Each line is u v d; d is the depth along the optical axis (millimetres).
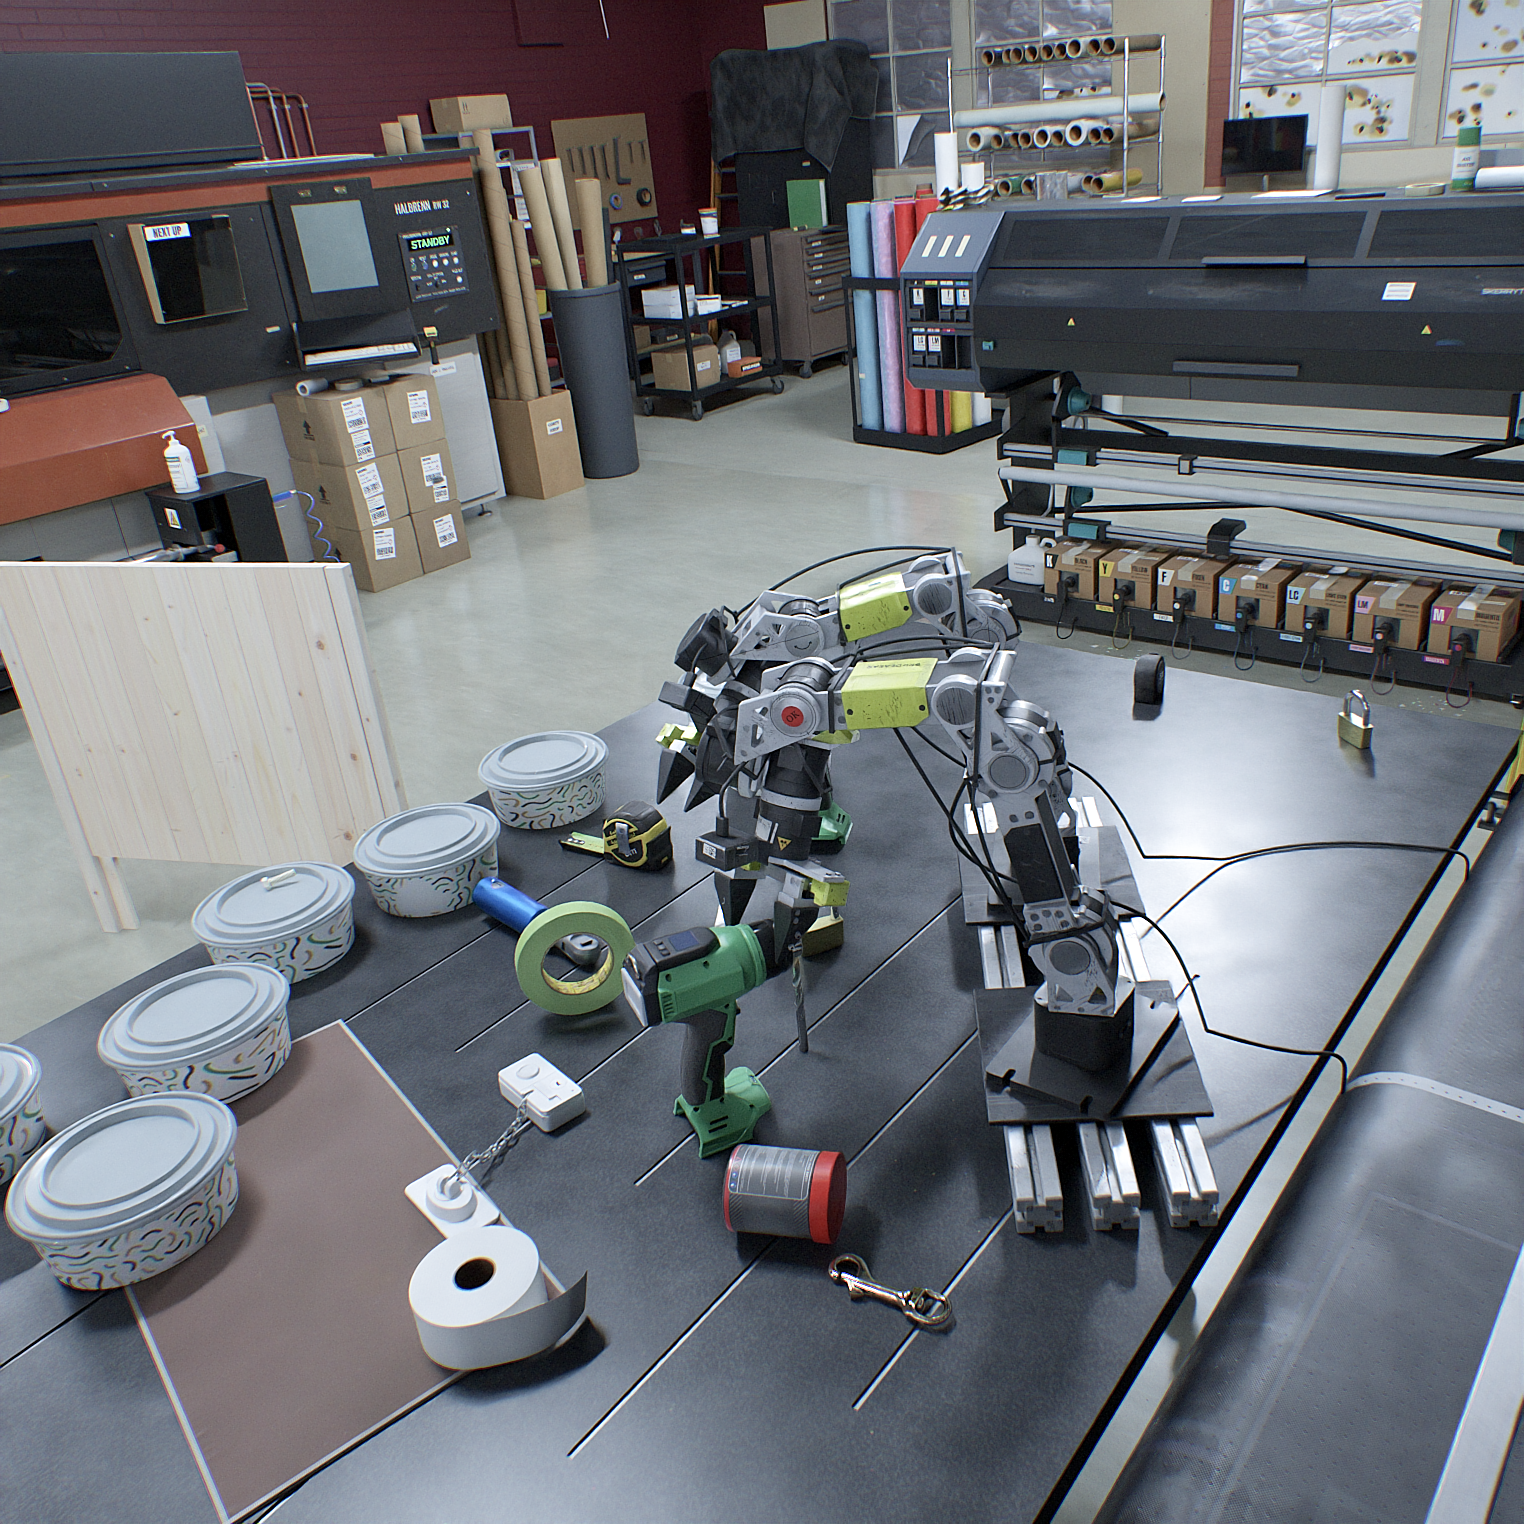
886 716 1202
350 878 1705
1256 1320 1100
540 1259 1203
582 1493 1003
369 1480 1028
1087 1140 1231
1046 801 1252
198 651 3114
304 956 1629
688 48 10731
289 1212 1283
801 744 1258
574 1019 1525
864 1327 1114
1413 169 8123
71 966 3435
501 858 1873
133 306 5306
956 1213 1218
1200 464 4525
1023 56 7961
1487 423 7154
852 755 2078
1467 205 3907
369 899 1801
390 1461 1041
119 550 5454
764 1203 1174
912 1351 1090
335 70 8456
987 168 9779
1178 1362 2131
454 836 1784
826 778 1307
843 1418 1040
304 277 5785
